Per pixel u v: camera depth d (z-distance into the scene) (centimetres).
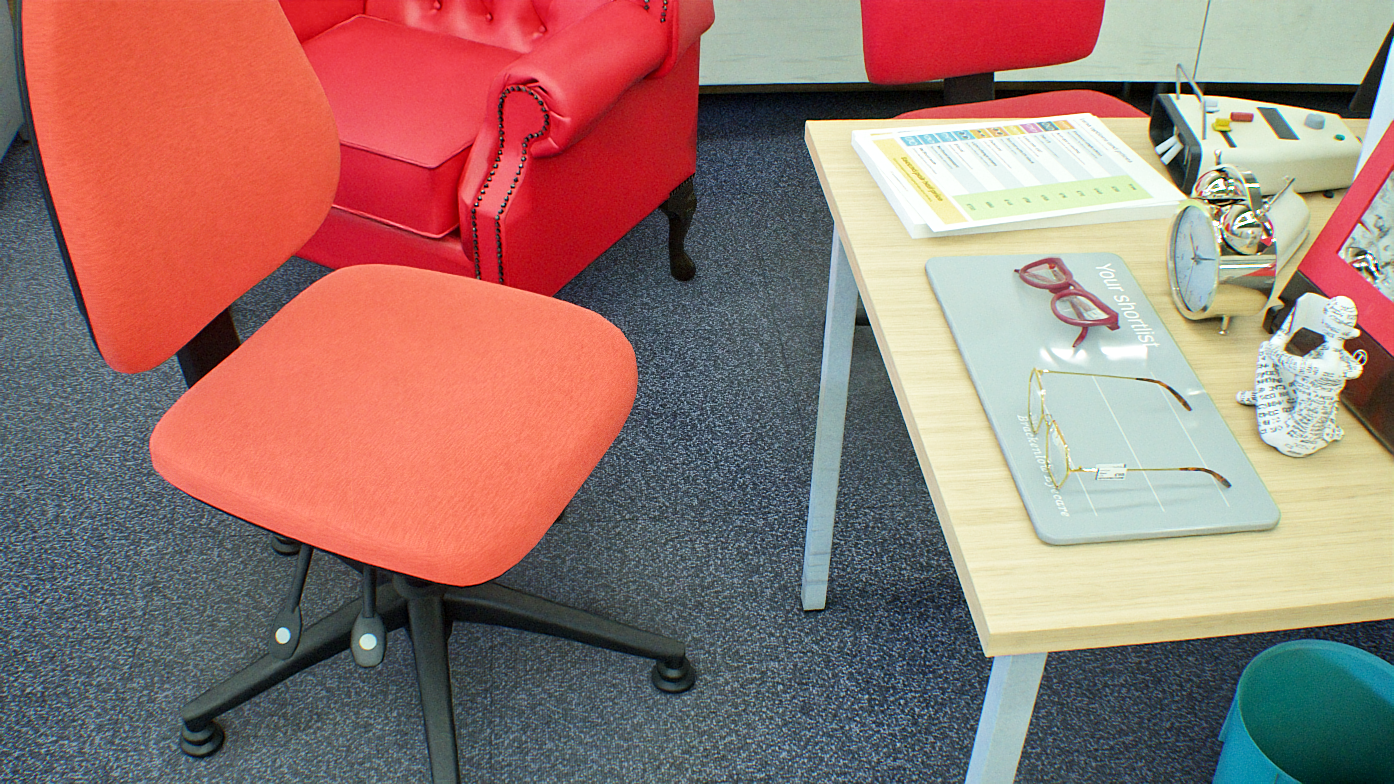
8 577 199.7
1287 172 146.9
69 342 249.5
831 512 188.1
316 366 164.2
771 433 232.1
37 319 255.4
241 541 208.1
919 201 142.9
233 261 162.7
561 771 175.3
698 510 216.3
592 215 228.4
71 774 171.1
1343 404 118.9
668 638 185.3
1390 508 107.5
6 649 188.1
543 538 210.5
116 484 217.8
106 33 139.4
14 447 224.5
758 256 277.3
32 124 136.8
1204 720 182.6
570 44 205.5
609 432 166.1
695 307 262.2
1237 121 150.8
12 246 277.0
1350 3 305.1
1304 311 111.3
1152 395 117.8
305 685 185.5
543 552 208.0
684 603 200.1
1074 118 160.0
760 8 294.8
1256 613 98.6
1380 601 99.6
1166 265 131.9
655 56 216.8
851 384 243.5
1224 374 122.2
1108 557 102.9
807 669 190.2
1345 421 116.9
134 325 146.7
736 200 295.5
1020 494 108.1
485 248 210.1
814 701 185.5
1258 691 159.9
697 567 206.1
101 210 140.3
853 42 301.2
